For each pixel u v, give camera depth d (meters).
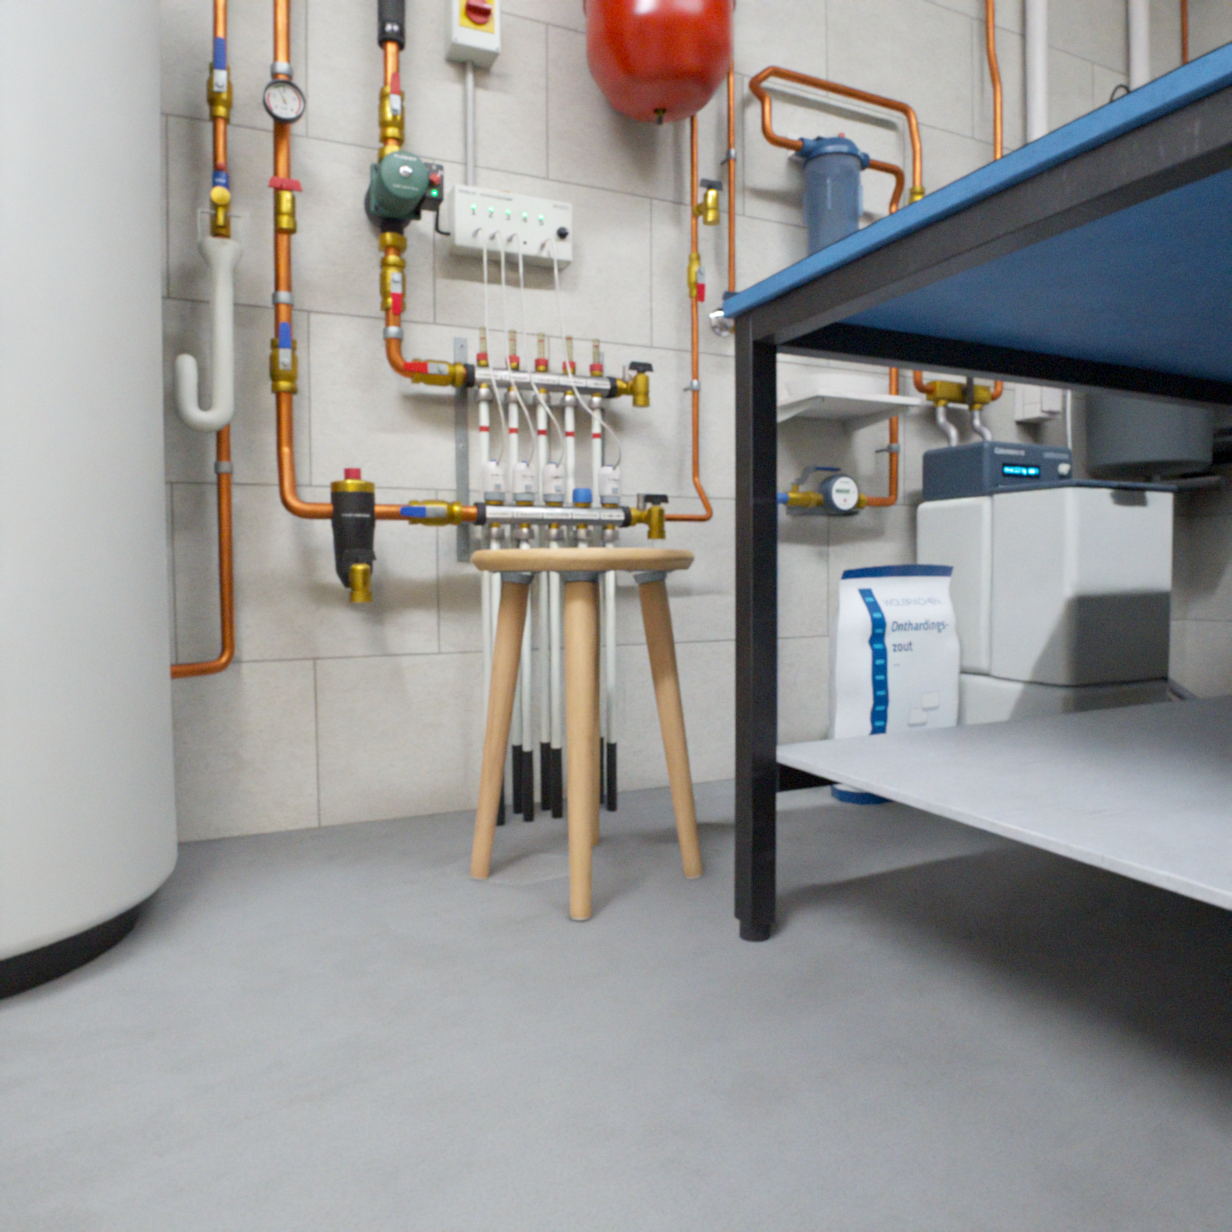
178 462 1.454
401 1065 0.809
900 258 0.808
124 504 1.011
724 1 1.531
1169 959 1.008
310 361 1.533
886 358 1.122
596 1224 0.606
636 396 1.658
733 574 1.908
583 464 1.754
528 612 1.592
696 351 1.789
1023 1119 0.717
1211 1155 0.661
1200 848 0.687
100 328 0.968
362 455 1.577
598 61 1.565
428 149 1.600
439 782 1.661
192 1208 0.616
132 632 1.027
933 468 1.986
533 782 1.612
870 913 1.166
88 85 0.940
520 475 1.564
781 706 1.975
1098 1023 0.868
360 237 1.558
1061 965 1.000
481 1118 0.728
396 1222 0.607
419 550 1.627
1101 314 1.048
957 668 1.817
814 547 1.994
